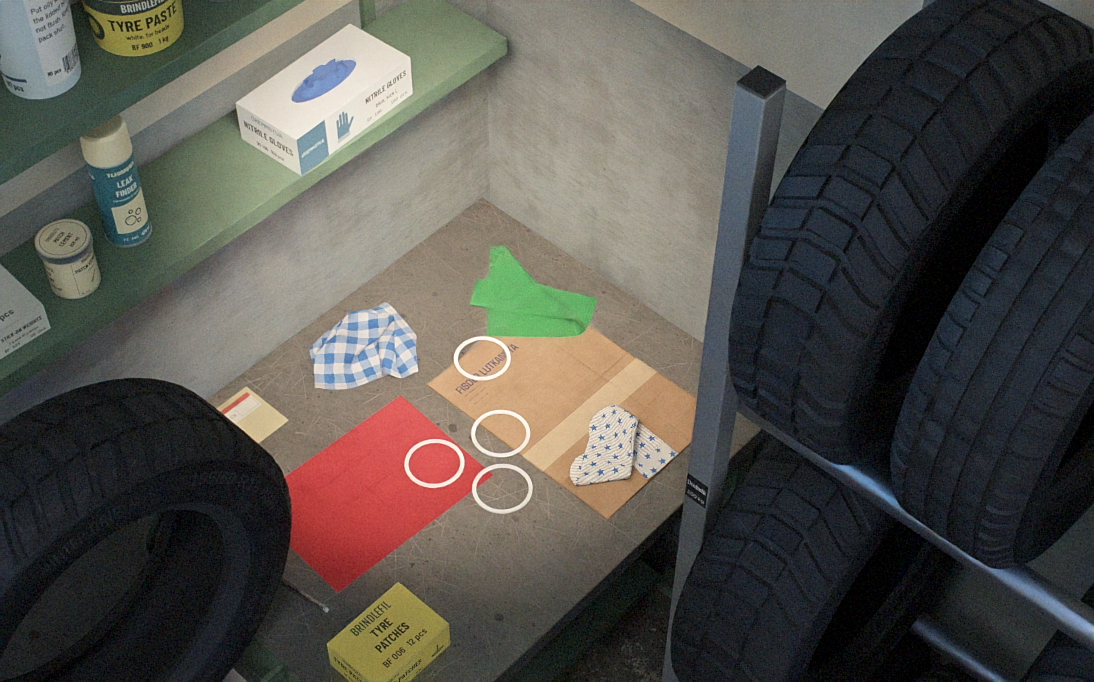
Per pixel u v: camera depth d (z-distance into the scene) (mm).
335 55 2496
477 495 2758
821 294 1737
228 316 2811
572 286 3067
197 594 2496
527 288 3057
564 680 3527
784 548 2174
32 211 2335
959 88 1713
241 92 2534
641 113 2767
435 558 2676
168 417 2102
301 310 2965
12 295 2203
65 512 1951
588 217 3052
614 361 2945
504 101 3026
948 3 1796
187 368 2801
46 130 2011
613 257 3071
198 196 2397
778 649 2194
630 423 2796
